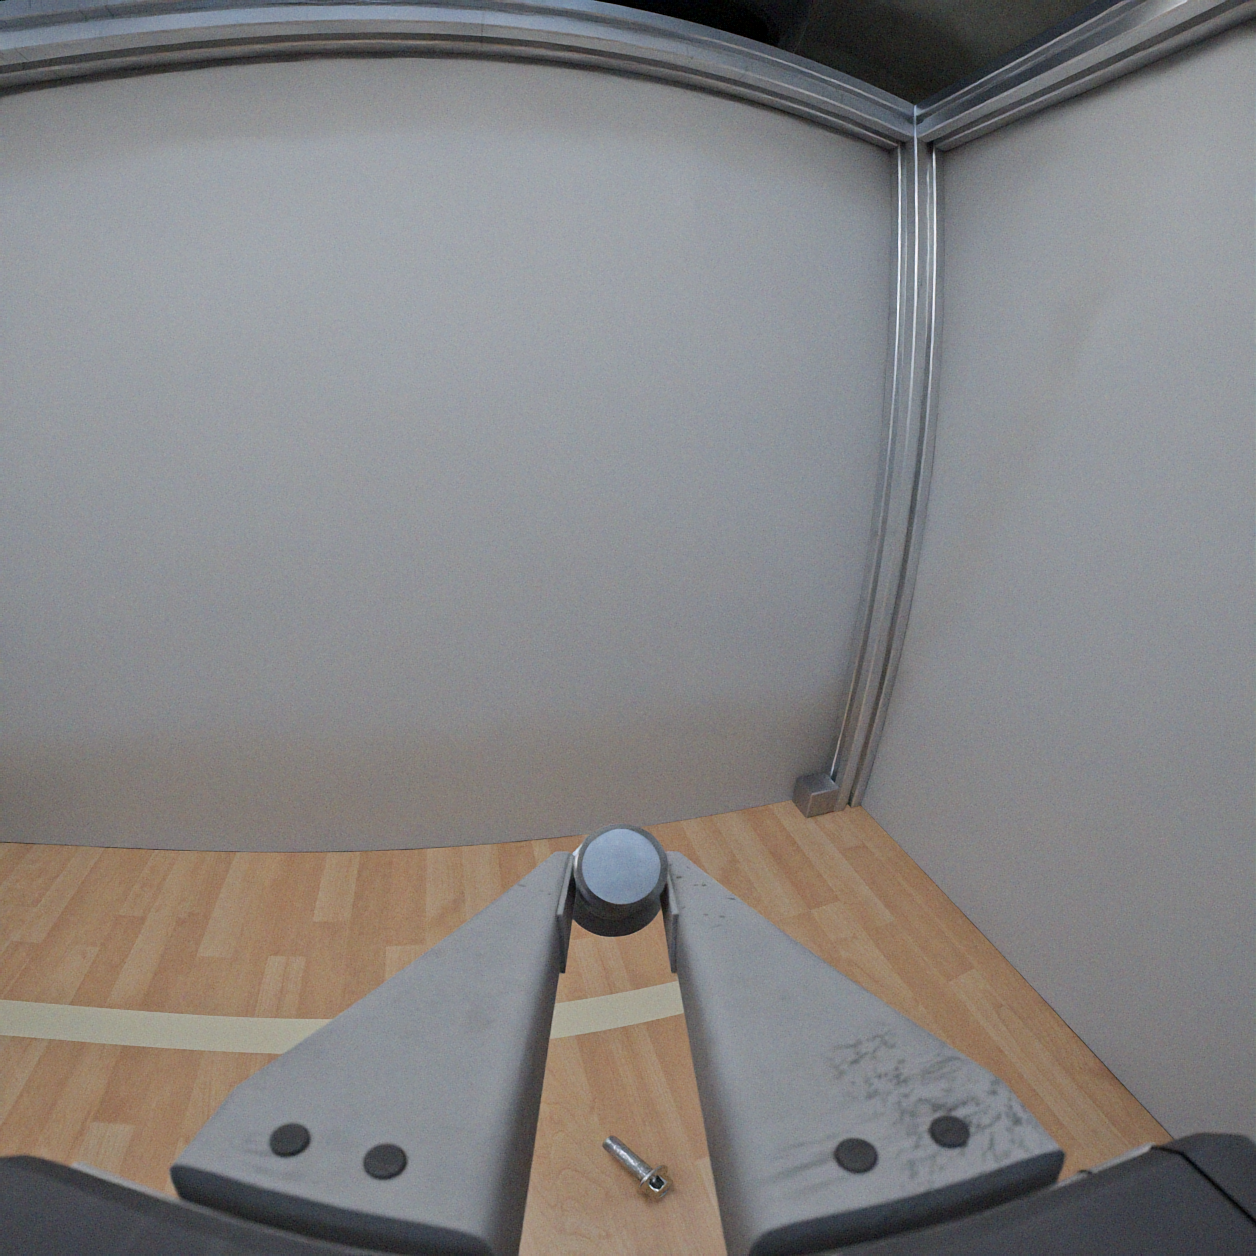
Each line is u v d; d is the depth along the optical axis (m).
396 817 0.505
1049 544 0.364
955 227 0.387
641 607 0.498
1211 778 0.232
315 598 0.415
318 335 0.344
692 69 0.317
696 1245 0.200
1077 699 0.343
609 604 0.489
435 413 0.393
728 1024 0.064
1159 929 0.252
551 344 0.398
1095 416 0.304
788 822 0.600
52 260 0.242
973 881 0.441
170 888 0.398
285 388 0.350
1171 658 0.265
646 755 0.557
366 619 0.434
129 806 0.415
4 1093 0.180
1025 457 0.376
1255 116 0.141
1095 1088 0.251
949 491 0.468
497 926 0.093
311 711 0.445
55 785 0.380
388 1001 0.064
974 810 0.449
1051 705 0.369
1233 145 0.157
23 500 0.296
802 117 0.365
